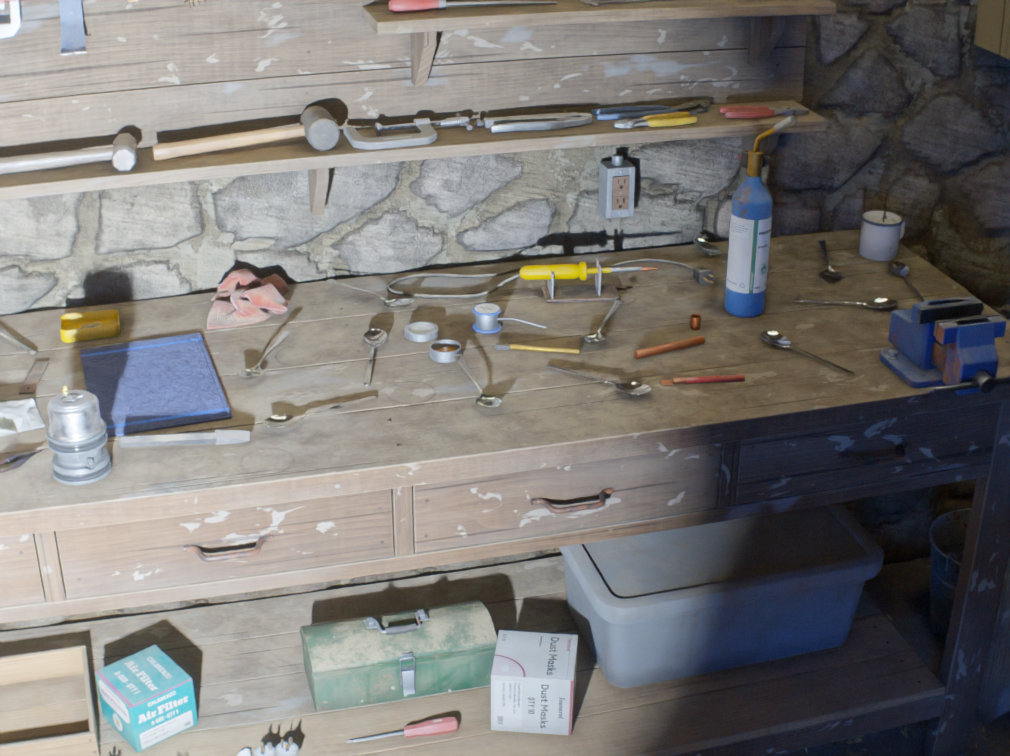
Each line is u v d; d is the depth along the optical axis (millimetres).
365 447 2150
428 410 2260
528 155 2796
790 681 2736
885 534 3420
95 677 2735
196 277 2714
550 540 2293
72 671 2721
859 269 2812
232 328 2545
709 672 2768
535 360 2426
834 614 2781
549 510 2231
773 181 2943
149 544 2103
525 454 2154
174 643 2845
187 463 2102
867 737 2872
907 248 2923
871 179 3021
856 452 2390
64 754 2473
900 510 3423
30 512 1975
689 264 2829
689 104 2733
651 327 2556
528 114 2702
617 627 2645
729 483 2342
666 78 2746
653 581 2679
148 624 2902
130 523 2080
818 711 2650
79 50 2347
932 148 3009
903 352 2415
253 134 2490
